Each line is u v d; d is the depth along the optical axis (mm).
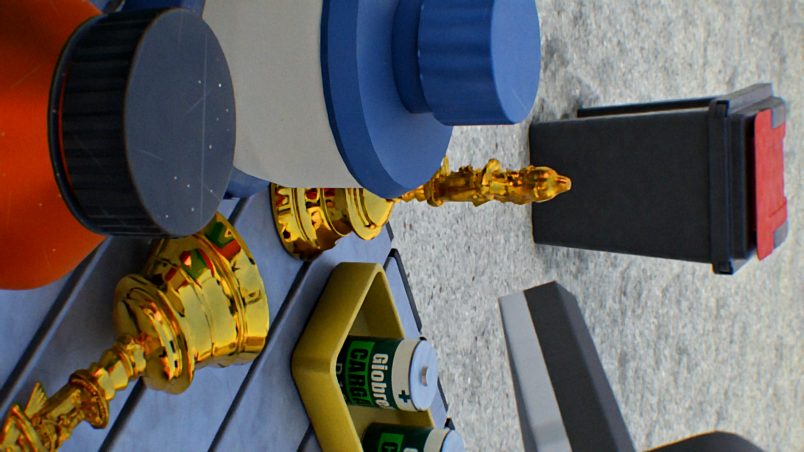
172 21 347
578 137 2792
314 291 801
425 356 790
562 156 2818
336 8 581
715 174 2618
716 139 2609
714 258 2640
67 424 583
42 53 350
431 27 587
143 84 337
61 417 580
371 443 836
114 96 333
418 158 627
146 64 338
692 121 2648
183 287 618
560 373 138
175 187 349
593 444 123
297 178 632
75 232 361
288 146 613
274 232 764
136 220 345
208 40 360
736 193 2625
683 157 2668
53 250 365
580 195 2806
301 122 602
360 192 749
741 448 95
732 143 2616
